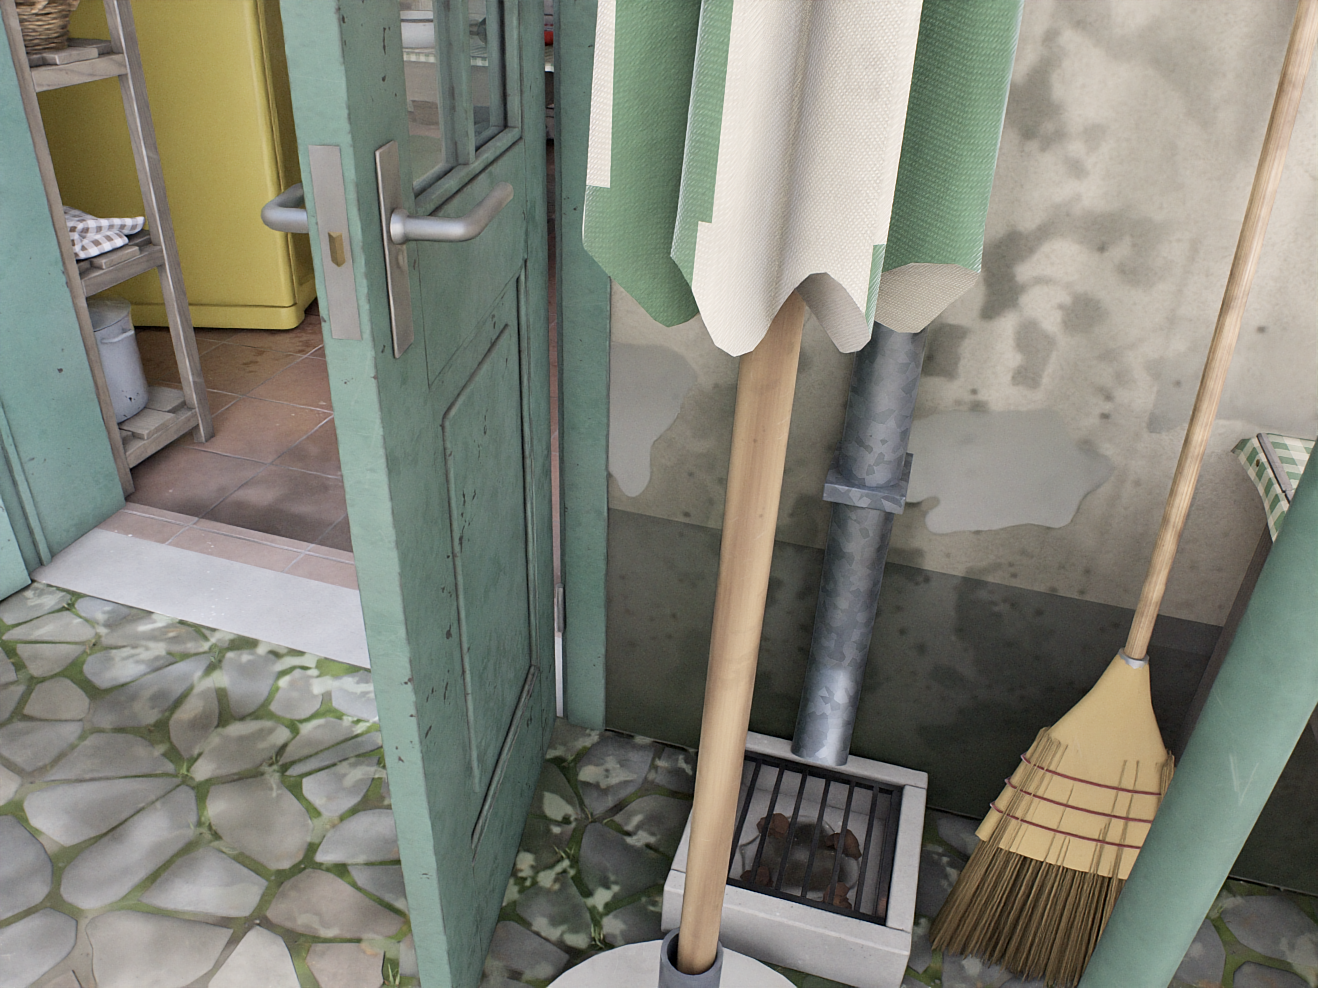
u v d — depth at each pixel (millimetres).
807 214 525
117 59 2027
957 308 1195
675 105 541
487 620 1185
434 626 956
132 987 1272
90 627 1890
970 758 1521
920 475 1315
